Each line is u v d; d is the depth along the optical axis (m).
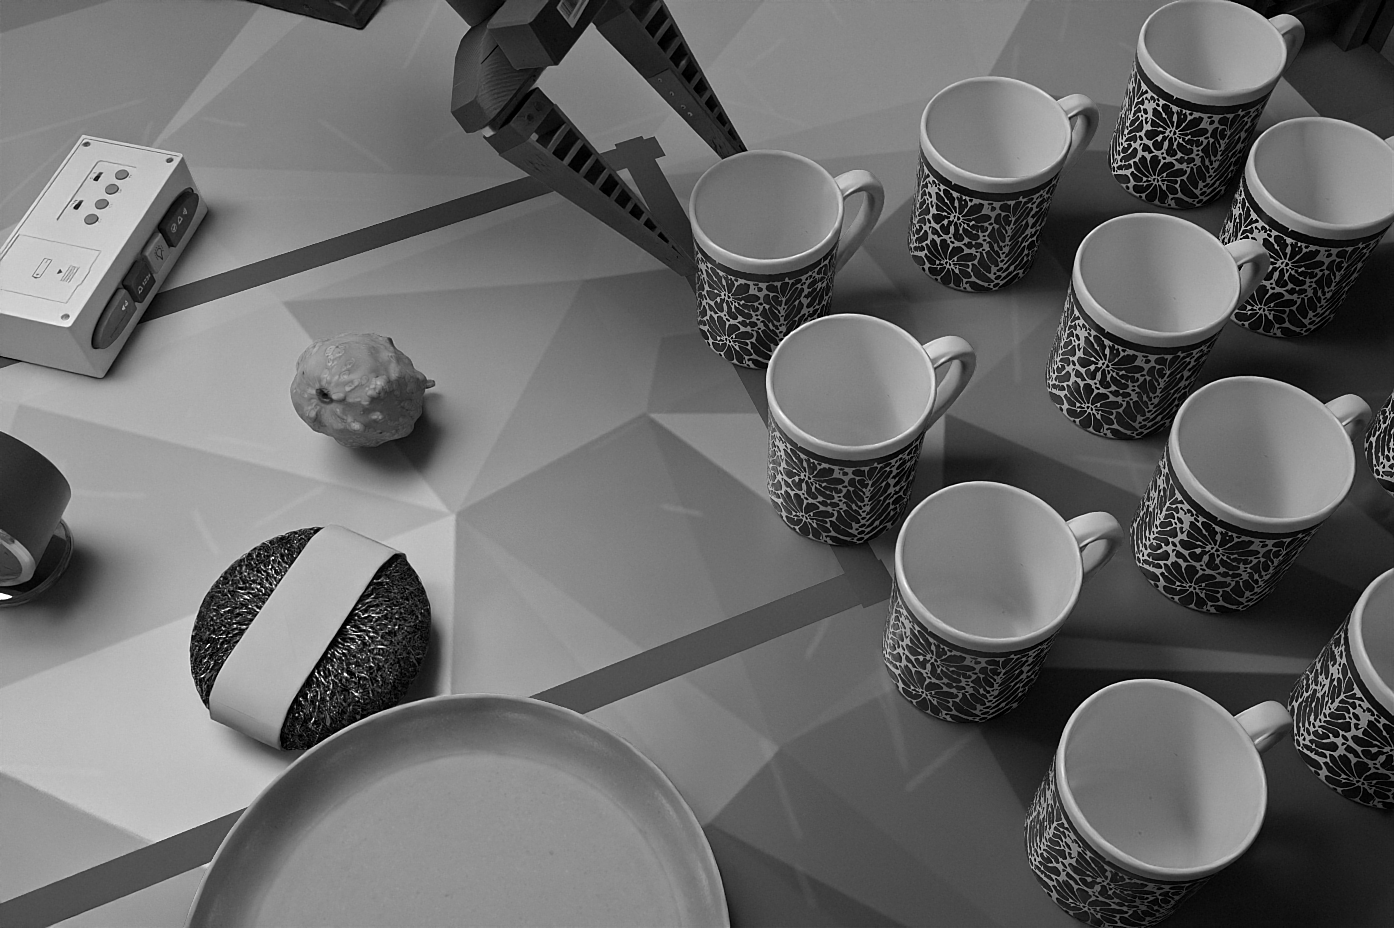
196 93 0.941
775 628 0.708
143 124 0.926
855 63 0.940
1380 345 0.797
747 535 0.738
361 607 0.686
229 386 0.803
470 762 0.666
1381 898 0.625
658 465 0.765
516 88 0.675
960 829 0.648
